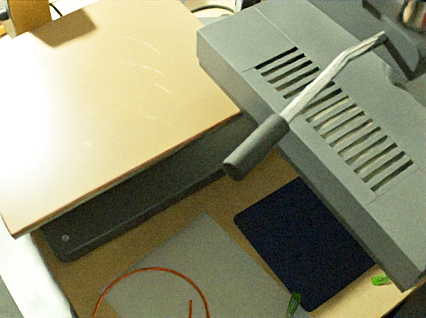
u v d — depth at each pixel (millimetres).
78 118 983
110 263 1047
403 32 763
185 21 1126
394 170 783
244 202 1128
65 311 1744
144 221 1099
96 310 990
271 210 1116
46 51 1075
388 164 849
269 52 906
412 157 797
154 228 1091
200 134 972
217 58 915
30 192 896
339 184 776
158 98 1011
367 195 759
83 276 1031
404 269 727
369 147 866
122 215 1049
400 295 1018
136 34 1102
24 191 897
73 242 1014
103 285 1022
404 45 769
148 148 950
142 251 1063
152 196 1073
